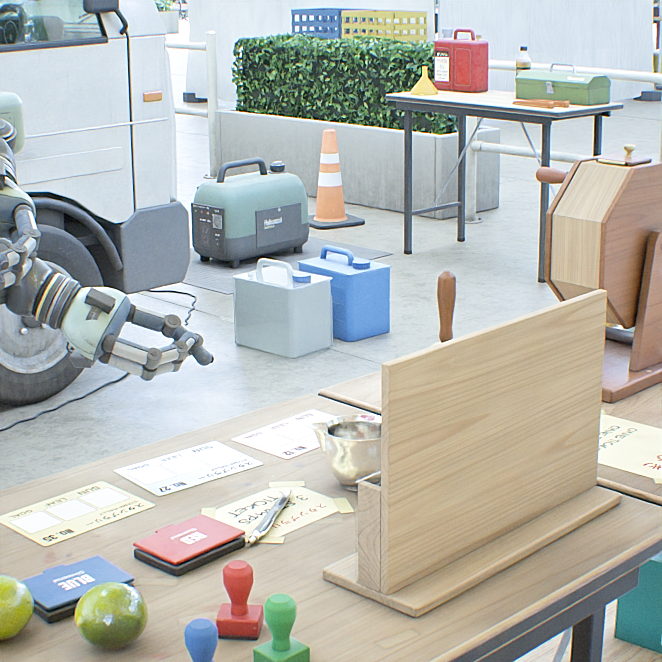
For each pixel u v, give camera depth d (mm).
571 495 1391
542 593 1210
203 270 5467
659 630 2033
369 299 4455
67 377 3910
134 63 3863
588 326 1349
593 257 1725
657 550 1328
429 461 1192
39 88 3652
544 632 1229
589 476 1411
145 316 1459
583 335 1345
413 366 1148
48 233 3765
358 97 6825
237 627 1131
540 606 1192
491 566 1243
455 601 1199
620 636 2088
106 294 1418
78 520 1379
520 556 1275
